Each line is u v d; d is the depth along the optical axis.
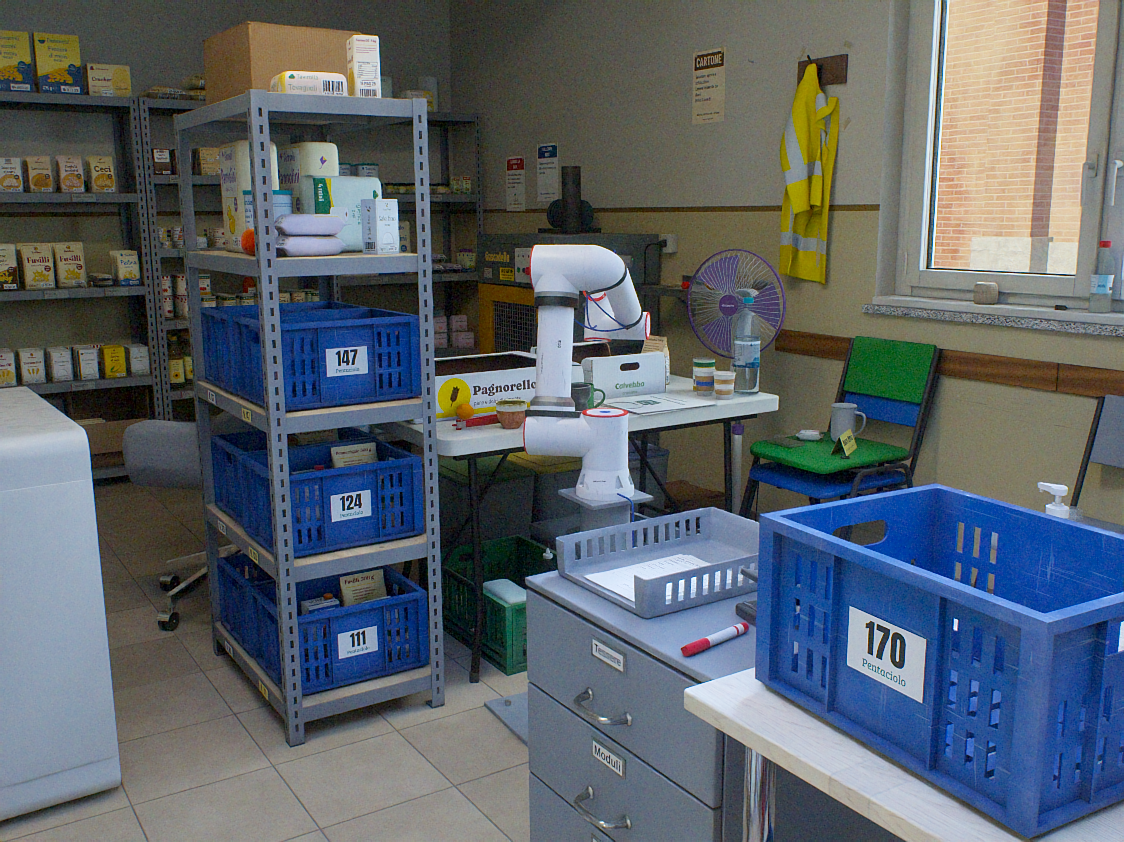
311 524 2.738
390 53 6.247
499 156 6.090
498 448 2.962
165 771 2.625
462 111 6.399
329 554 2.756
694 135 4.657
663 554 1.895
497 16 5.938
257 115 2.437
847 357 3.977
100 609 2.407
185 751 2.723
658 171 4.895
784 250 4.185
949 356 3.654
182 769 2.634
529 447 2.712
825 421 4.192
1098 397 3.222
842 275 4.036
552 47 5.512
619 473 2.683
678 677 1.461
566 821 1.768
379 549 2.795
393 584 3.099
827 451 3.656
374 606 2.860
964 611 1.045
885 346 3.843
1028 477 3.466
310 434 3.271
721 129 4.508
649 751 1.540
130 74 5.518
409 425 3.085
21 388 2.925
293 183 3.024
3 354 5.026
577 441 2.674
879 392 3.835
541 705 1.796
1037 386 3.387
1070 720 1.012
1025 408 3.447
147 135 5.179
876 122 3.822
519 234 5.028
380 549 2.795
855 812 1.591
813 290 4.169
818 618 1.236
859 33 3.842
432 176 6.514
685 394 3.574
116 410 5.657
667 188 4.854
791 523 1.254
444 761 2.663
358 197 2.856
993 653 1.020
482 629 3.118
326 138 3.237
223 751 2.721
